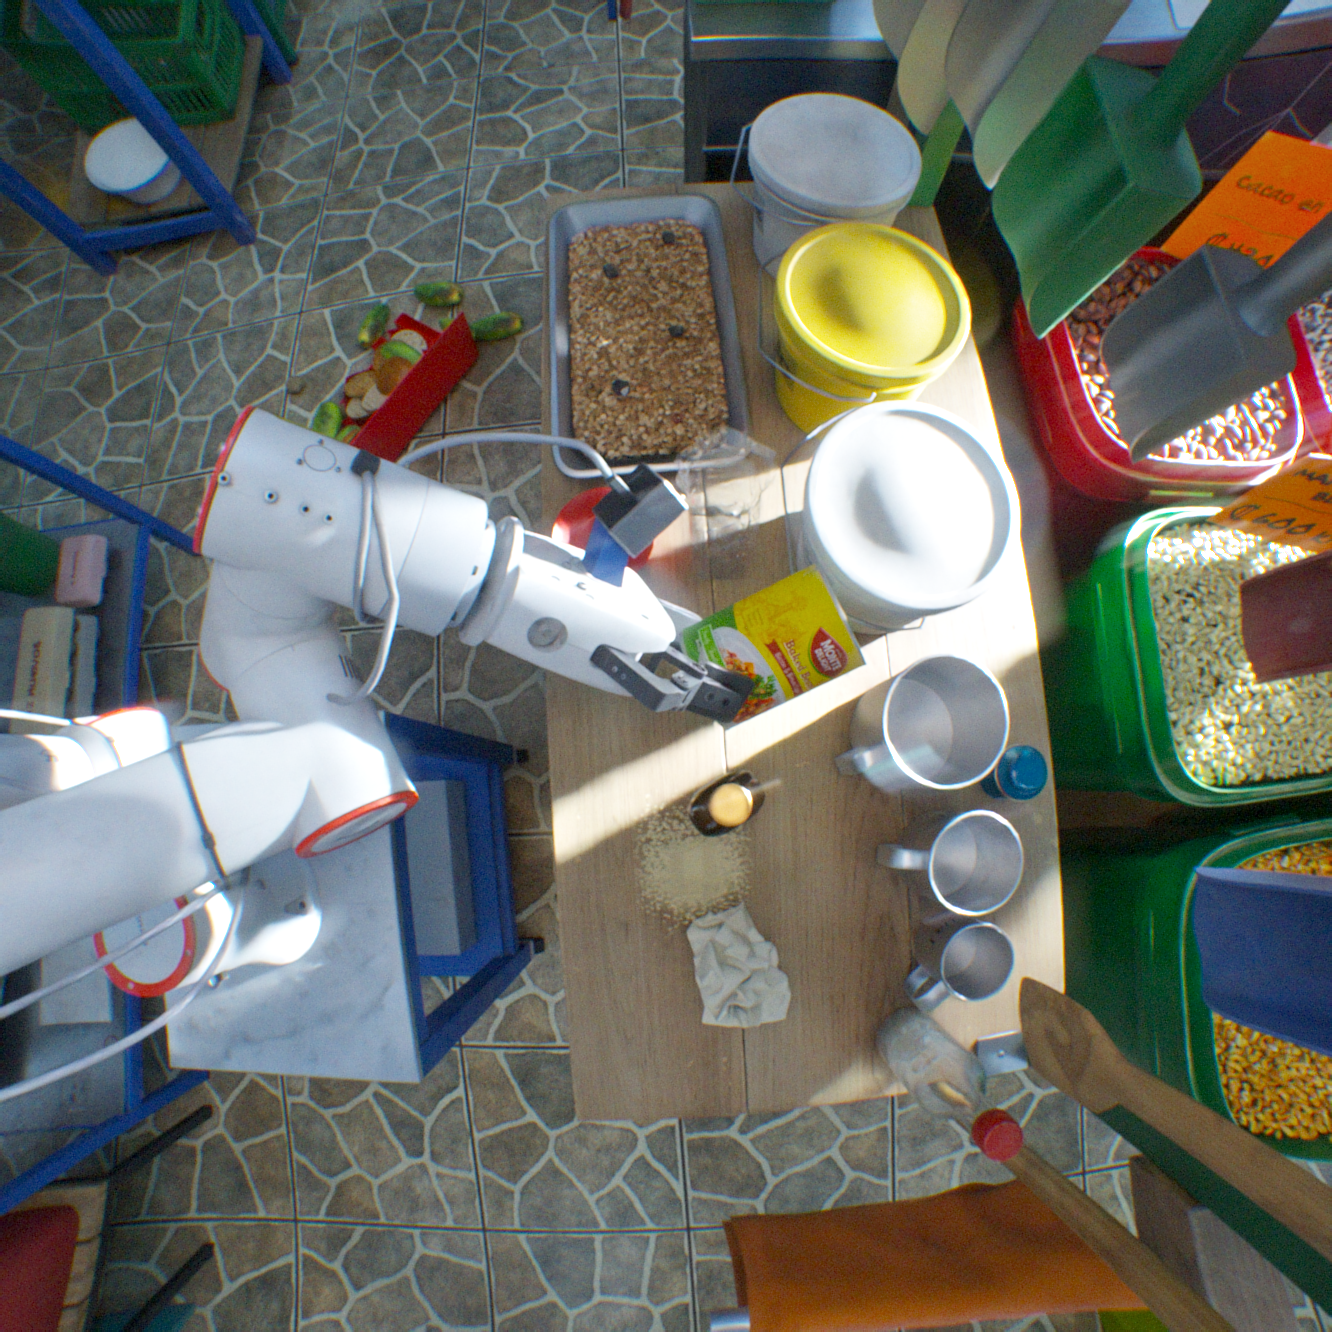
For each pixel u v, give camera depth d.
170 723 1.465
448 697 1.470
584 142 1.755
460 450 1.573
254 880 0.627
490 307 1.646
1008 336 0.890
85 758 0.493
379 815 0.380
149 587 1.529
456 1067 1.326
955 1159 1.270
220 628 0.363
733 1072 0.614
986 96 0.436
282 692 0.356
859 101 0.627
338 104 1.824
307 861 0.720
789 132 0.620
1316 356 0.735
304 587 0.333
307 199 1.746
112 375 1.652
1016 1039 0.609
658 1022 0.624
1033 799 0.657
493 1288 1.227
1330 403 0.727
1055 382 0.750
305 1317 1.216
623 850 0.655
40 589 1.266
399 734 0.789
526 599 0.360
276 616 0.348
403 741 0.799
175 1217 1.254
